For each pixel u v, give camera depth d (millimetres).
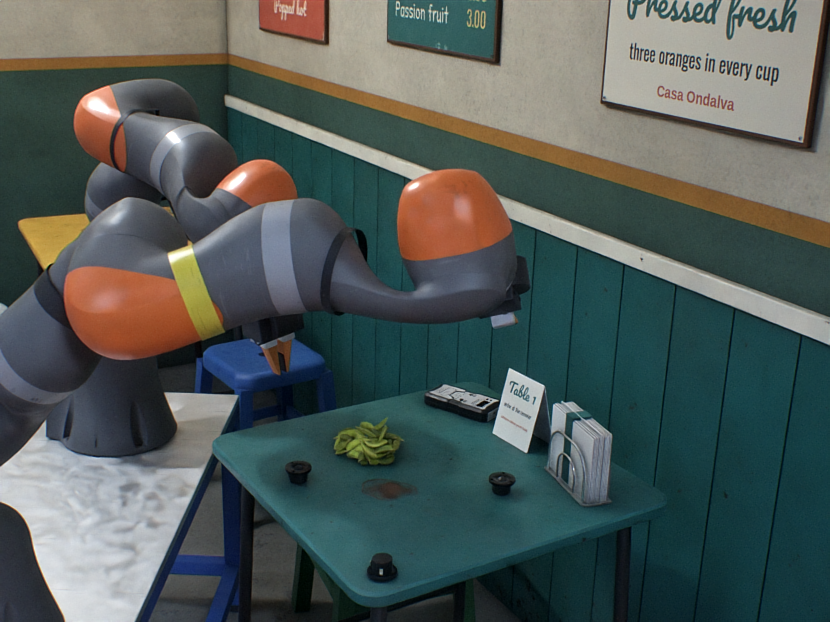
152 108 1854
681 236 2021
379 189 3031
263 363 3068
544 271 2398
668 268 2036
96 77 3745
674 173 2015
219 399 2512
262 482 1836
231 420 2464
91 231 1283
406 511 1756
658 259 2057
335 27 3156
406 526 1711
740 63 1823
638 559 2250
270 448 1958
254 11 3673
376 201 3057
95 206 2006
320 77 3292
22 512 2002
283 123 3539
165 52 3837
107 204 1991
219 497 3242
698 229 1980
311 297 1240
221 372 3050
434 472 1887
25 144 3695
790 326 1798
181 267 1220
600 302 2241
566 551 2476
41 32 3615
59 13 3625
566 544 1703
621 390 2221
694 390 2033
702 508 2059
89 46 3704
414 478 1864
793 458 1843
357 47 3053
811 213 1753
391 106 2926
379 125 3001
